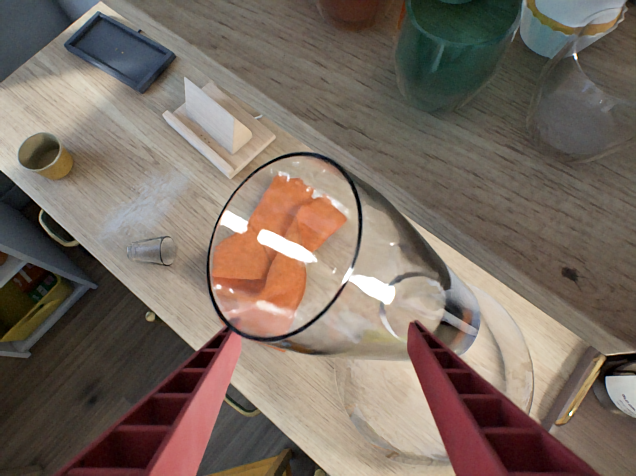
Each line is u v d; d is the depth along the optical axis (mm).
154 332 1458
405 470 562
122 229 695
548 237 244
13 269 1162
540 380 591
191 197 708
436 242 663
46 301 1357
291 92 285
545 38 268
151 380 1407
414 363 168
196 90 677
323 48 296
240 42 301
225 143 708
